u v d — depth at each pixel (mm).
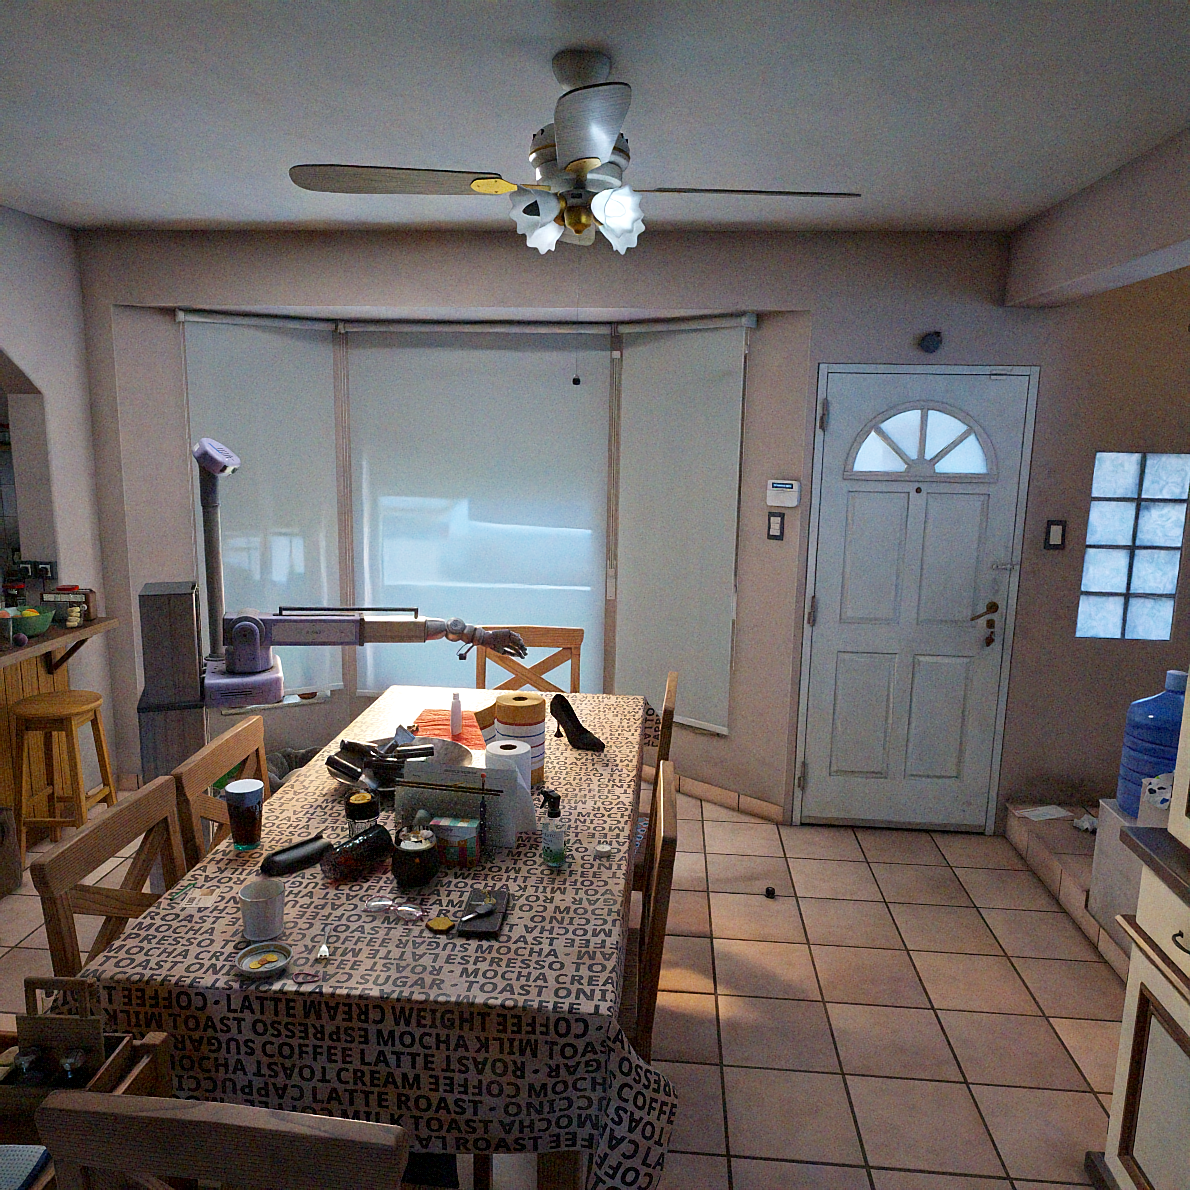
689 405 4269
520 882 2064
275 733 4795
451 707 3022
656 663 4575
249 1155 1141
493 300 3977
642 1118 1585
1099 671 4028
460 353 4559
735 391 4106
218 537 3046
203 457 2905
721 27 1904
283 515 4601
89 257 4093
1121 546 3943
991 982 3068
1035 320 3805
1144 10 1794
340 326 4540
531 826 2320
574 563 4691
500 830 2236
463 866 2134
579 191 2093
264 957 1739
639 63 2100
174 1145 1152
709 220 3664
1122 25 1861
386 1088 1662
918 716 4130
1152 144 2613
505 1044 1628
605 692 4836
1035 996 2995
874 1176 2259
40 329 3864
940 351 3858
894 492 3977
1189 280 3730
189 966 1722
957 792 4175
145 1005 1678
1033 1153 2340
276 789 4348
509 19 1885
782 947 3253
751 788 4356
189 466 4311
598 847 2211
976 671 4074
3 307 3648
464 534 4713
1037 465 3903
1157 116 2384
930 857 3964
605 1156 1584
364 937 1832
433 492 4690
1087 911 3367
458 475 4664
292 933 1841
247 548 4540
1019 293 3632
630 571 4609
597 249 3904
